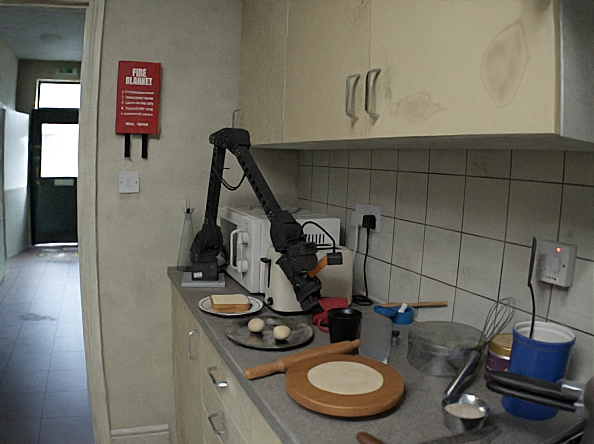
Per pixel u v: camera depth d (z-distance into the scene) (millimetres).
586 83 586
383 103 937
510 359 788
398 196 1409
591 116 598
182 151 1868
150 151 1815
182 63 1820
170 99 1821
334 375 861
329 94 1152
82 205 1719
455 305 1173
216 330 1190
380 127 950
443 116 771
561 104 566
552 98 560
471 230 1122
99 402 1823
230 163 1957
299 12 1310
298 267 1176
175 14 1780
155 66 1735
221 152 1529
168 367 1949
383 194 1484
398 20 875
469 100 710
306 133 1280
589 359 790
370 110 941
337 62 1110
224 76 1899
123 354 1861
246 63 1769
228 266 1739
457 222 1170
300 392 793
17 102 6069
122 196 1791
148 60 1763
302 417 775
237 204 1992
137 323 1873
